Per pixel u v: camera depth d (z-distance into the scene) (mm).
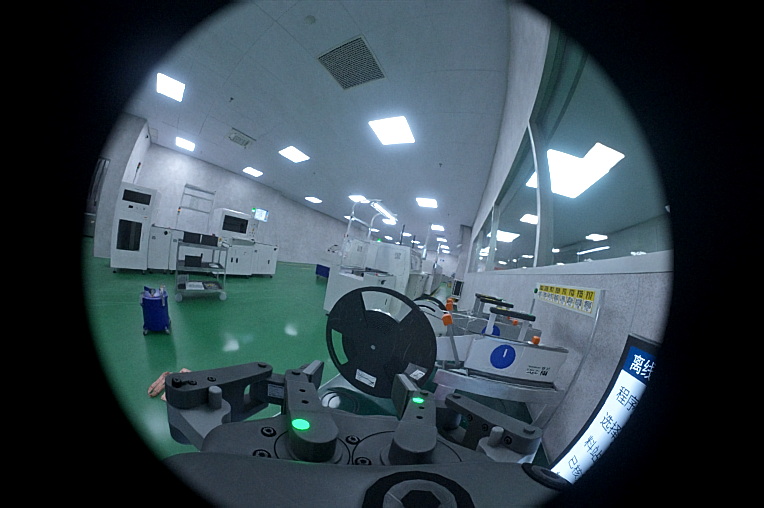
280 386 65
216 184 4064
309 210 9061
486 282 1918
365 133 2450
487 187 2860
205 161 3430
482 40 541
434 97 1438
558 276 453
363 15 529
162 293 805
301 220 8719
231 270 3118
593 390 126
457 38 615
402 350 385
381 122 2115
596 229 1108
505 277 1189
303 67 1130
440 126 1919
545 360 232
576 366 223
